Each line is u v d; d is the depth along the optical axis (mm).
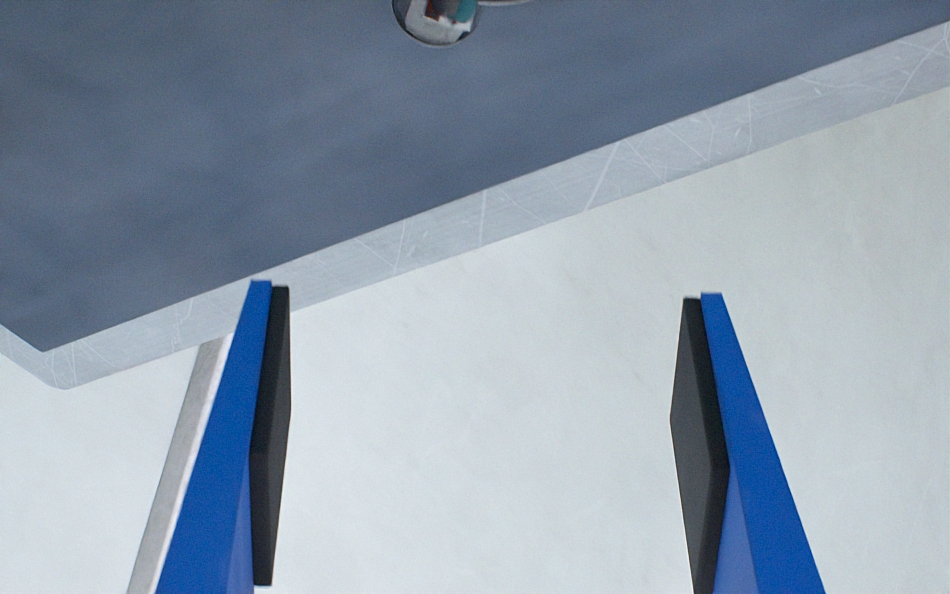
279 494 222
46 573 678
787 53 390
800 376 1097
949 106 1338
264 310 224
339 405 812
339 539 792
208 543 188
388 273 489
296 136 441
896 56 393
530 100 417
